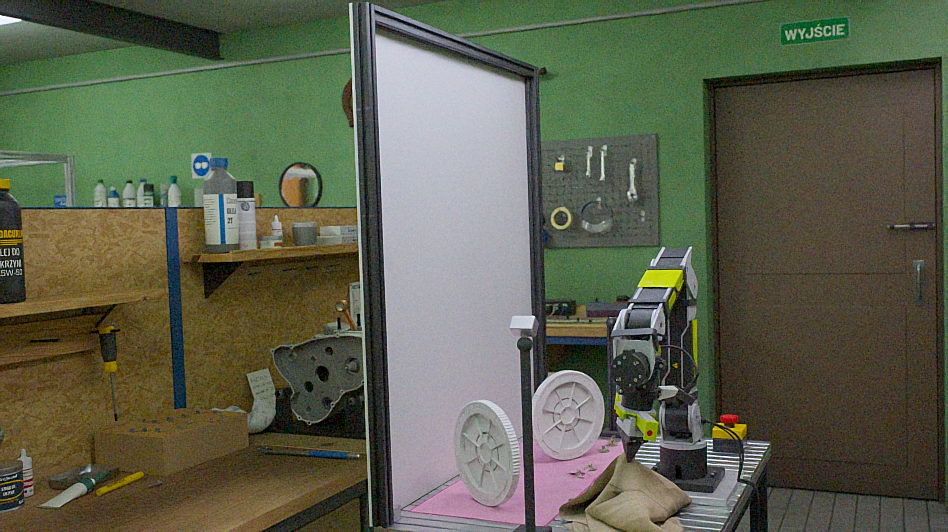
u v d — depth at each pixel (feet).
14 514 5.945
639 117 15.647
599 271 16.091
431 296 6.482
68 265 6.925
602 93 15.888
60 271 6.860
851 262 14.907
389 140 5.974
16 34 18.585
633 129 15.701
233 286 8.606
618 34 15.714
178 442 6.878
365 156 5.626
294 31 18.412
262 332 8.983
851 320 14.956
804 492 15.333
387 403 5.718
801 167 15.139
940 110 14.210
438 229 6.590
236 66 19.046
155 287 7.719
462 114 6.969
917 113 14.402
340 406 8.077
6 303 6.081
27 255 6.605
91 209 7.125
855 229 14.854
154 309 7.706
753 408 15.675
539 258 8.155
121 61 20.321
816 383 15.233
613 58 15.774
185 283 8.038
